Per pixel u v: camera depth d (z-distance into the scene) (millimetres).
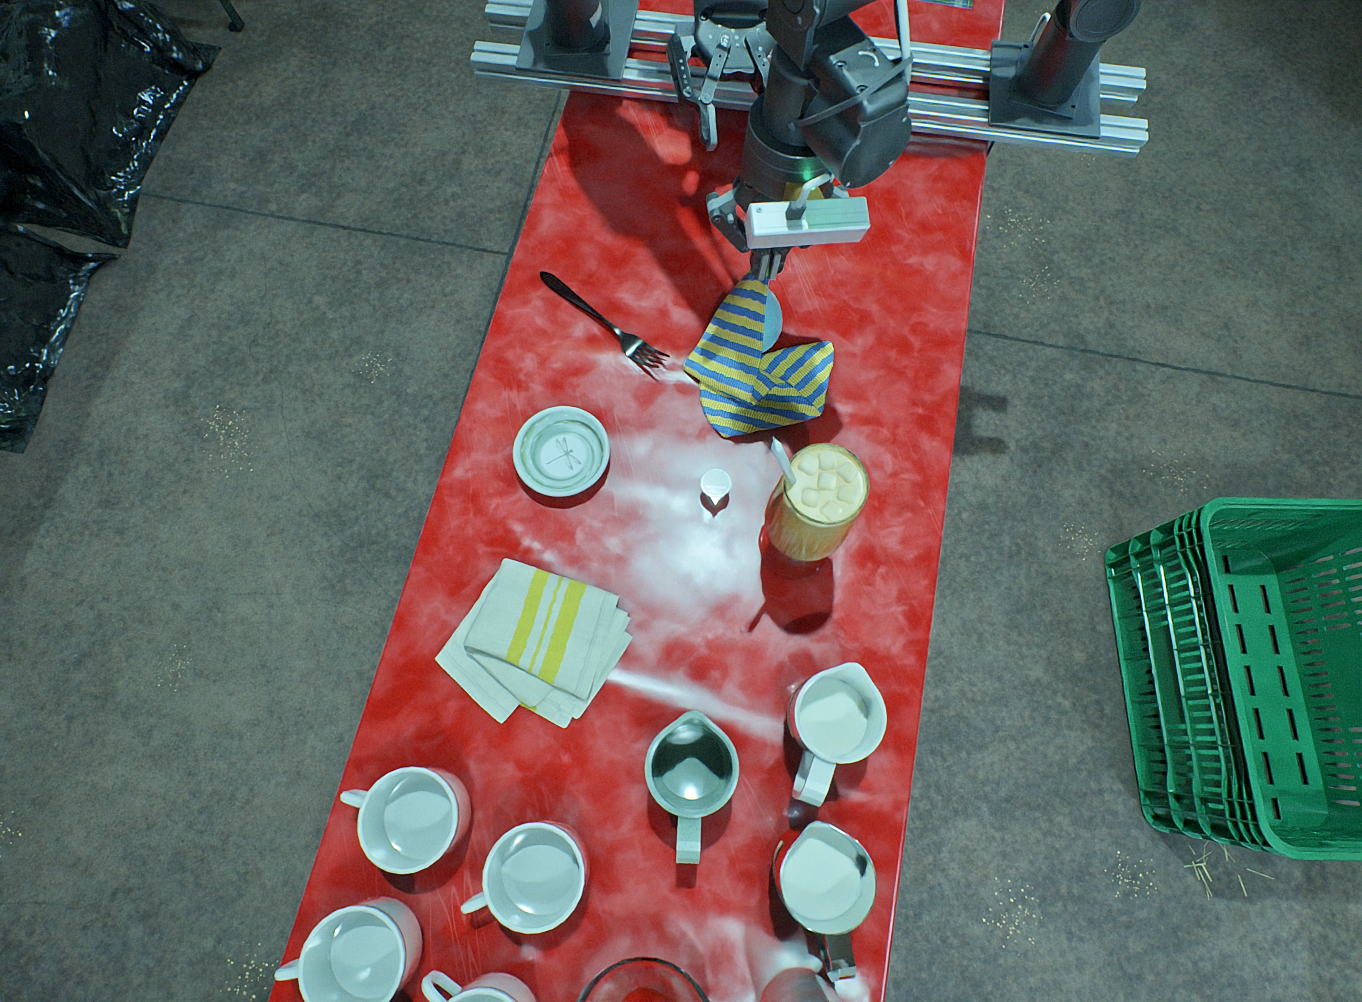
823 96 484
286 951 635
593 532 744
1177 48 1912
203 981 1286
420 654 707
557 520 747
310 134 1808
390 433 1583
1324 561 1383
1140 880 1347
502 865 639
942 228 852
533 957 635
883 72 459
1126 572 1441
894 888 653
